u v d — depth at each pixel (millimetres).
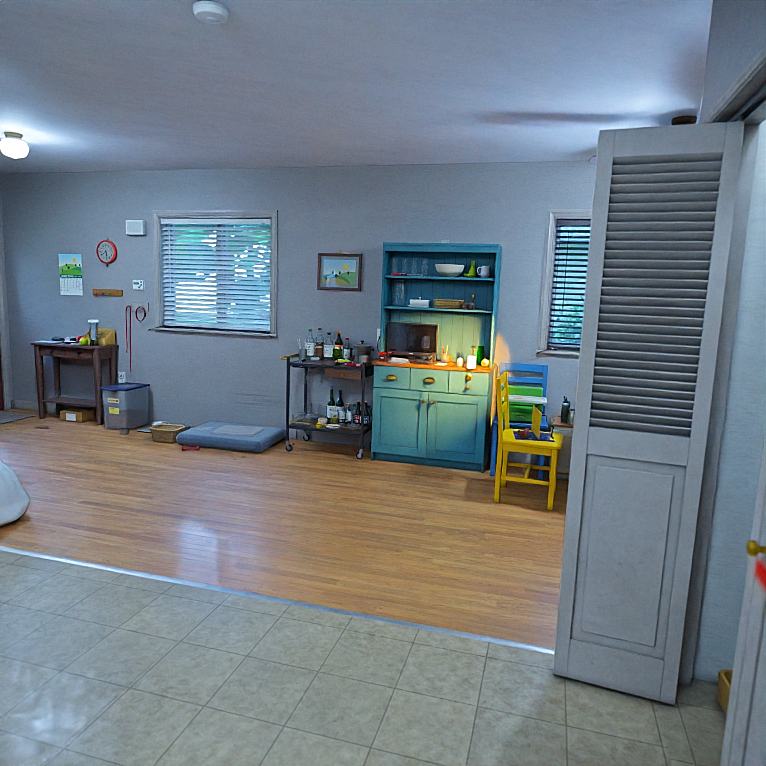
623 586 2172
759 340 2115
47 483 4290
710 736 2027
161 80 3209
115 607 2697
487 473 4891
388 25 2444
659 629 2149
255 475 4632
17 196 6279
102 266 6111
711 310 1950
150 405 6184
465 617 2716
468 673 2317
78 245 6155
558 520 3924
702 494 2177
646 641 2167
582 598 2238
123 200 5938
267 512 3887
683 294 1985
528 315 5027
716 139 1885
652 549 2118
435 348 5081
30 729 1952
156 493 4165
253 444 5210
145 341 6094
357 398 5549
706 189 1925
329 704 2118
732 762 1358
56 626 2534
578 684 2275
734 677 1384
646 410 2072
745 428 2166
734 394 2160
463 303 4915
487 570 3183
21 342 6530
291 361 5680
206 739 1936
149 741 1919
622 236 2029
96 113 3892
